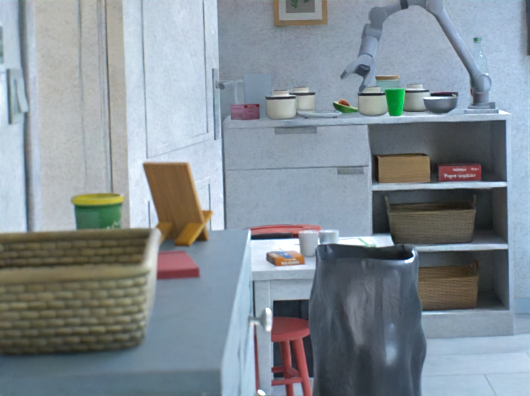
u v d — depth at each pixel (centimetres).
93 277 130.6
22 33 217.5
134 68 313.9
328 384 340.9
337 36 557.6
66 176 306.9
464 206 549.3
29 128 217.8
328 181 517.5
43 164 306.5
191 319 146.5
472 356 495.0
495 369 475.2
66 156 306.6
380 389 337.5
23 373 124.7
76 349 131.8
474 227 563.2
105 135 309.1
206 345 134.0
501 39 560.2
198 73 366.9
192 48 361.6
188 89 357.2
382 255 363.1
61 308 130.9
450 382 459.3
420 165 528.8
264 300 401.2
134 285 131.6
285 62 557.4
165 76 337.4
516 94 561.7
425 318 523.8
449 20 525.5
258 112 526.7
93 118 307.5
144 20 320.2
